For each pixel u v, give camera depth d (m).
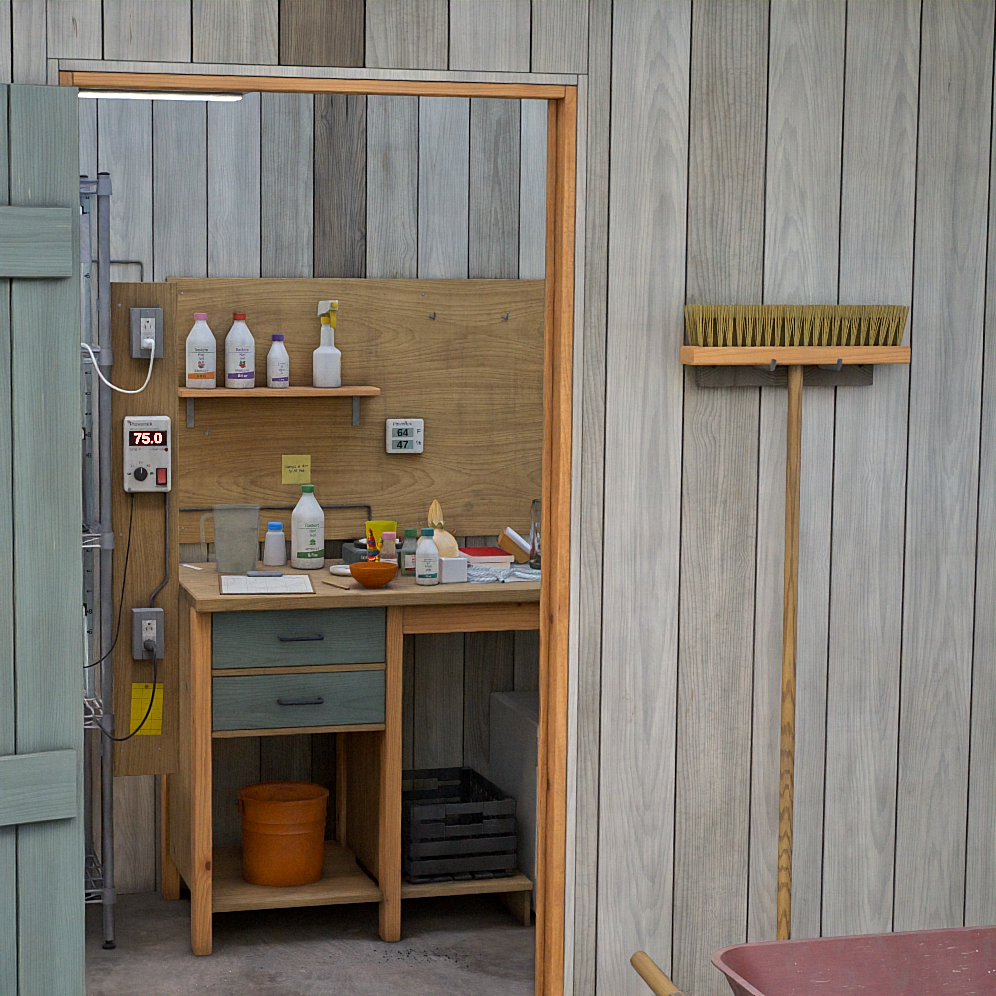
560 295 4.086
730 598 4.223
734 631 4.232
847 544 4.273
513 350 6.549
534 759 6.208
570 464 4.116
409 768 6.620
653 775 4.221
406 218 6.446
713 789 4.255
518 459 6.587
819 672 4.286
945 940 3.911
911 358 4.267
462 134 6.462
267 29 3.893
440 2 3.965
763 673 4.256
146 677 5.937
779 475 4.223
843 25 4.161
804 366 4.192
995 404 4.320
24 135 3.762
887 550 4.295
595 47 4.045
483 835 6.433
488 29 3.992
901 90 4.204
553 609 4.159
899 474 4.285
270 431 6.392
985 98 4.248
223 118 6.284
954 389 4.295
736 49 4.113
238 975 5.763
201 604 5.781
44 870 3.905
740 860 4.285
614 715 4.189
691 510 4.185
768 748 4.275
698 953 4.283
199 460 6.349
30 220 3.762
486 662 6.647
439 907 6.350
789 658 4.191
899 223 4.231
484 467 6.563
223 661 5.847
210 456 6.356
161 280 6.287
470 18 3.982
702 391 4.166
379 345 6.446
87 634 6.067
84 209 5.947
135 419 5.817
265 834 6.067
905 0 4.187
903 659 4.328
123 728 5.936
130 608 5.907
